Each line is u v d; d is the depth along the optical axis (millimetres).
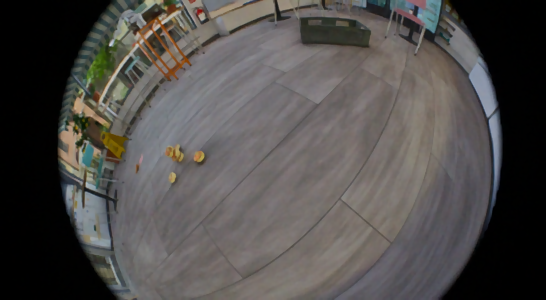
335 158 435
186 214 459
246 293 268
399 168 353
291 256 327
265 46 936
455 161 226
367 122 460
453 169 223
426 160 317
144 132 953
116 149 894
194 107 769
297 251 332
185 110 793
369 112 475
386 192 338
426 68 507
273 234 373
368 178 377
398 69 550
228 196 460
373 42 739
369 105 489
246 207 430
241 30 1536
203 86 868
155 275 278
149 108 1229
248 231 391
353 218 338
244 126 580
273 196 429
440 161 280
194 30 1349
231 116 628
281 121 547
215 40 1678
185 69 1330
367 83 543
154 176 615
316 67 661
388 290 138
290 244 347
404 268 166
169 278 287
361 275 230
